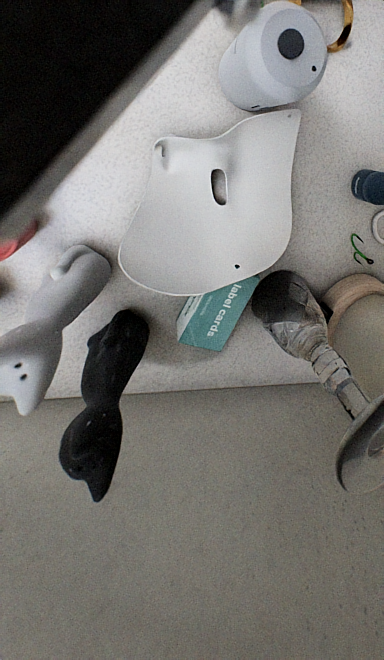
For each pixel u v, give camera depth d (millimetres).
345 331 287
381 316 276
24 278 207
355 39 276
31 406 122
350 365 275
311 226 299
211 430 250
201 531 182
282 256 292
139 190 226
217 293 236
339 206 308
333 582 178
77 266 193
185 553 170
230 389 300
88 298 188
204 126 236
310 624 158
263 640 148
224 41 229
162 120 223
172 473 208
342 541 200
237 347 292
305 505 215
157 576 158
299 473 237
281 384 327
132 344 211
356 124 296
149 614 145
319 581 177
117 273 232
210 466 221
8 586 140
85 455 141
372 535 210
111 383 184
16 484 176
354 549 198
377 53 289
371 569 190
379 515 225
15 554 150
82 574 150
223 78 216
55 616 136
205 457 226
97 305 231
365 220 327
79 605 141
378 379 240
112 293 233
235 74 186
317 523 206
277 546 187
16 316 210
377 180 278
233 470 223
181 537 176
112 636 135
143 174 225
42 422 214
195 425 249
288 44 156
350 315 293
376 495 239
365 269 343
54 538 160
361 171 305
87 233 217
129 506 183
